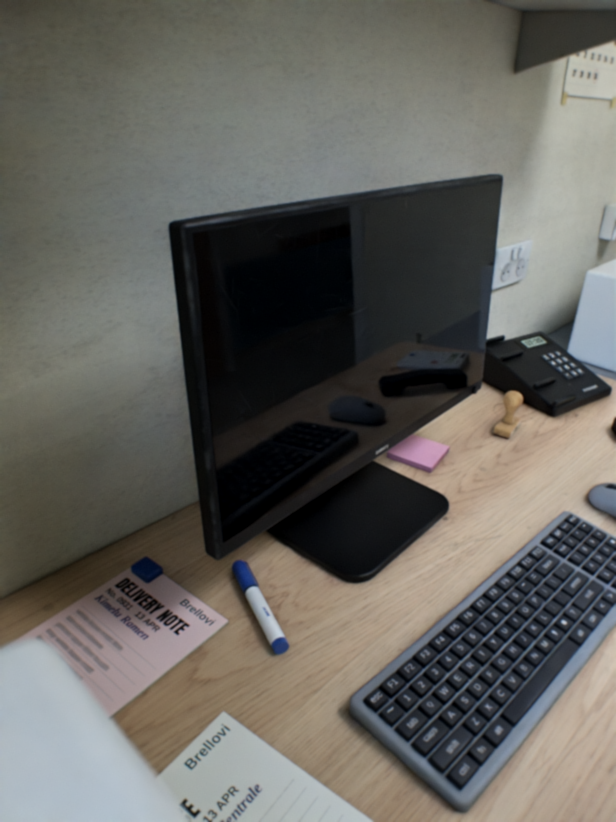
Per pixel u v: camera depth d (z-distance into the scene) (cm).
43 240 56.9
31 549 68.3
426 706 55.0
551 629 63.7
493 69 99.0
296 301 56.5
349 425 69.1
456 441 101.8
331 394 64.8
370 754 53.1
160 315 69.7
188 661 61.2
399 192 64.0
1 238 54.1
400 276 68.4
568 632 64.2
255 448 57.9
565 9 92.7
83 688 9.3
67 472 68.2
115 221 61.5
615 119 142.0
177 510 83.1
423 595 70.5
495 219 82.2
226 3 61.2
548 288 147.9
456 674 58.2
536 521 83.4
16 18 48.3
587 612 66.8
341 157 81.3
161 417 75.3
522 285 136.5
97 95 55.5
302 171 77.3
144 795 7.7
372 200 60.9
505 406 102.8
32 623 64.4
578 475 93.9
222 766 51.2
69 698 8.8
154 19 56.6
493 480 91.9
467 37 91.1
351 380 66.9
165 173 63.6
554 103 117.8
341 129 79.4
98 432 69.3
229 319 50.8
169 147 62.8
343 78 76.4
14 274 56.1
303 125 74.6
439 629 63.6
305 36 69.8
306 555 75.2
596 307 134.9
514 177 116.7
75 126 55.1
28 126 52.2
